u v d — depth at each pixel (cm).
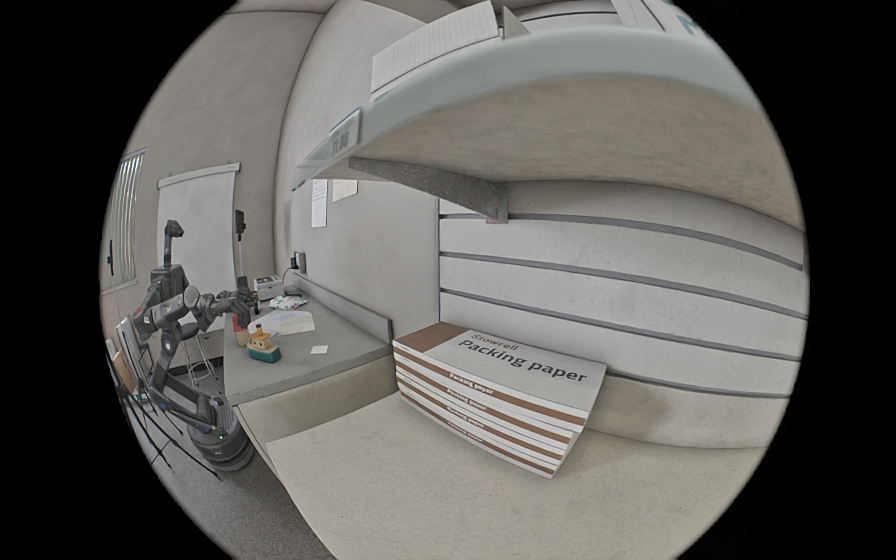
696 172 13.4
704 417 19.6
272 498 59.2
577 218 35.3
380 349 71.9
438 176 32.0
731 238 16.8
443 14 30.9
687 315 24.0
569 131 15.0
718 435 15.6
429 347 42.1
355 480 26.6
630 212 28.6
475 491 26.5
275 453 26.7
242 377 45.1
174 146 76.2
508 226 42.5
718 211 17.9
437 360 37.9
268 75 136.3
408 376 45.0
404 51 20.6
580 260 35.2
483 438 34.9
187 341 129.4
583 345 36.5
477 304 49.6
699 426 20.0
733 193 12.2
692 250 22.6
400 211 63.5
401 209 63.1
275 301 100.8
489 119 14.8
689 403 22.7
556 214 36.6
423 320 64.1
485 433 34.4
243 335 61.2
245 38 72.3
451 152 23.6
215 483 41.9
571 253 36.0
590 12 17.6
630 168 20.5
